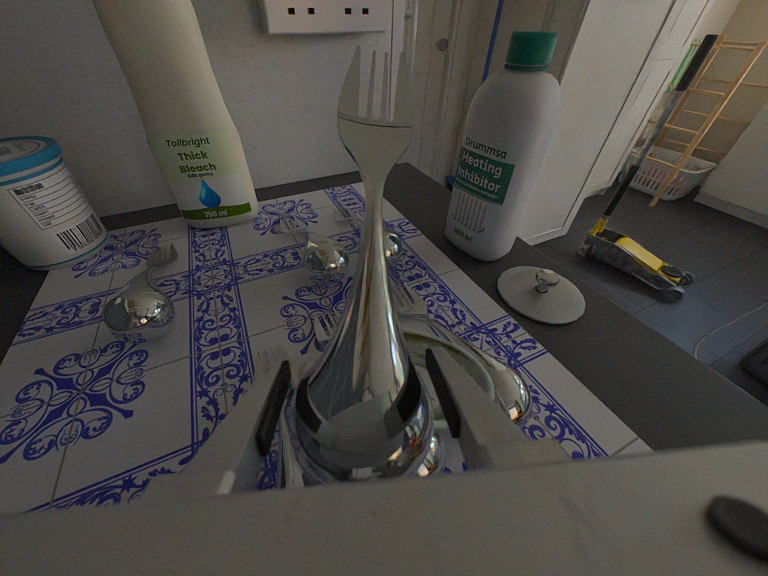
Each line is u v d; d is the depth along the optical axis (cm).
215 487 5.6
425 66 160.5
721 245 203.0
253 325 27.5
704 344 141.9
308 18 34.9
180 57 27.9
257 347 25.7
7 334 26.7
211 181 35.3
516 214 30.6
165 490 5.6
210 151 33.3
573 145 156.9
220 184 35.8
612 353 25.4
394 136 12.5
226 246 36.7
